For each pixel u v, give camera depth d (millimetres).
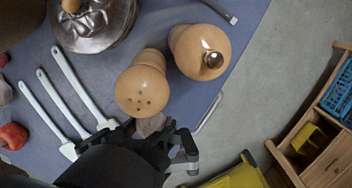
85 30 140
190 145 140
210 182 1226
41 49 204
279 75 954
